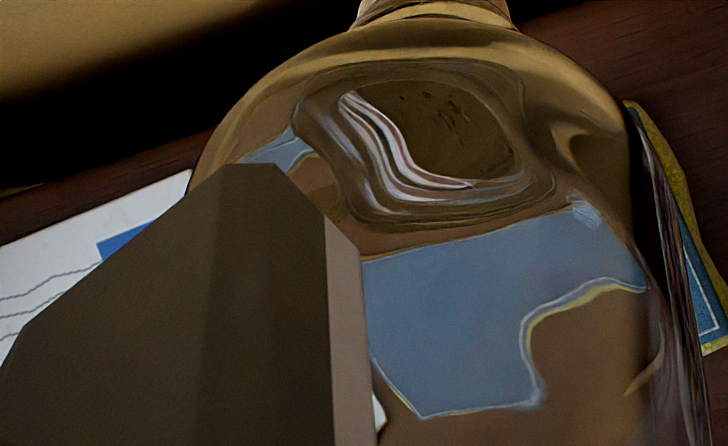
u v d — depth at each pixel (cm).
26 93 50.9
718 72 42.3
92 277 9.3
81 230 45.2
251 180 8.8
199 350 7.0
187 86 69.0
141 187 45.7
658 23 42.5
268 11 50.0
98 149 94.0
